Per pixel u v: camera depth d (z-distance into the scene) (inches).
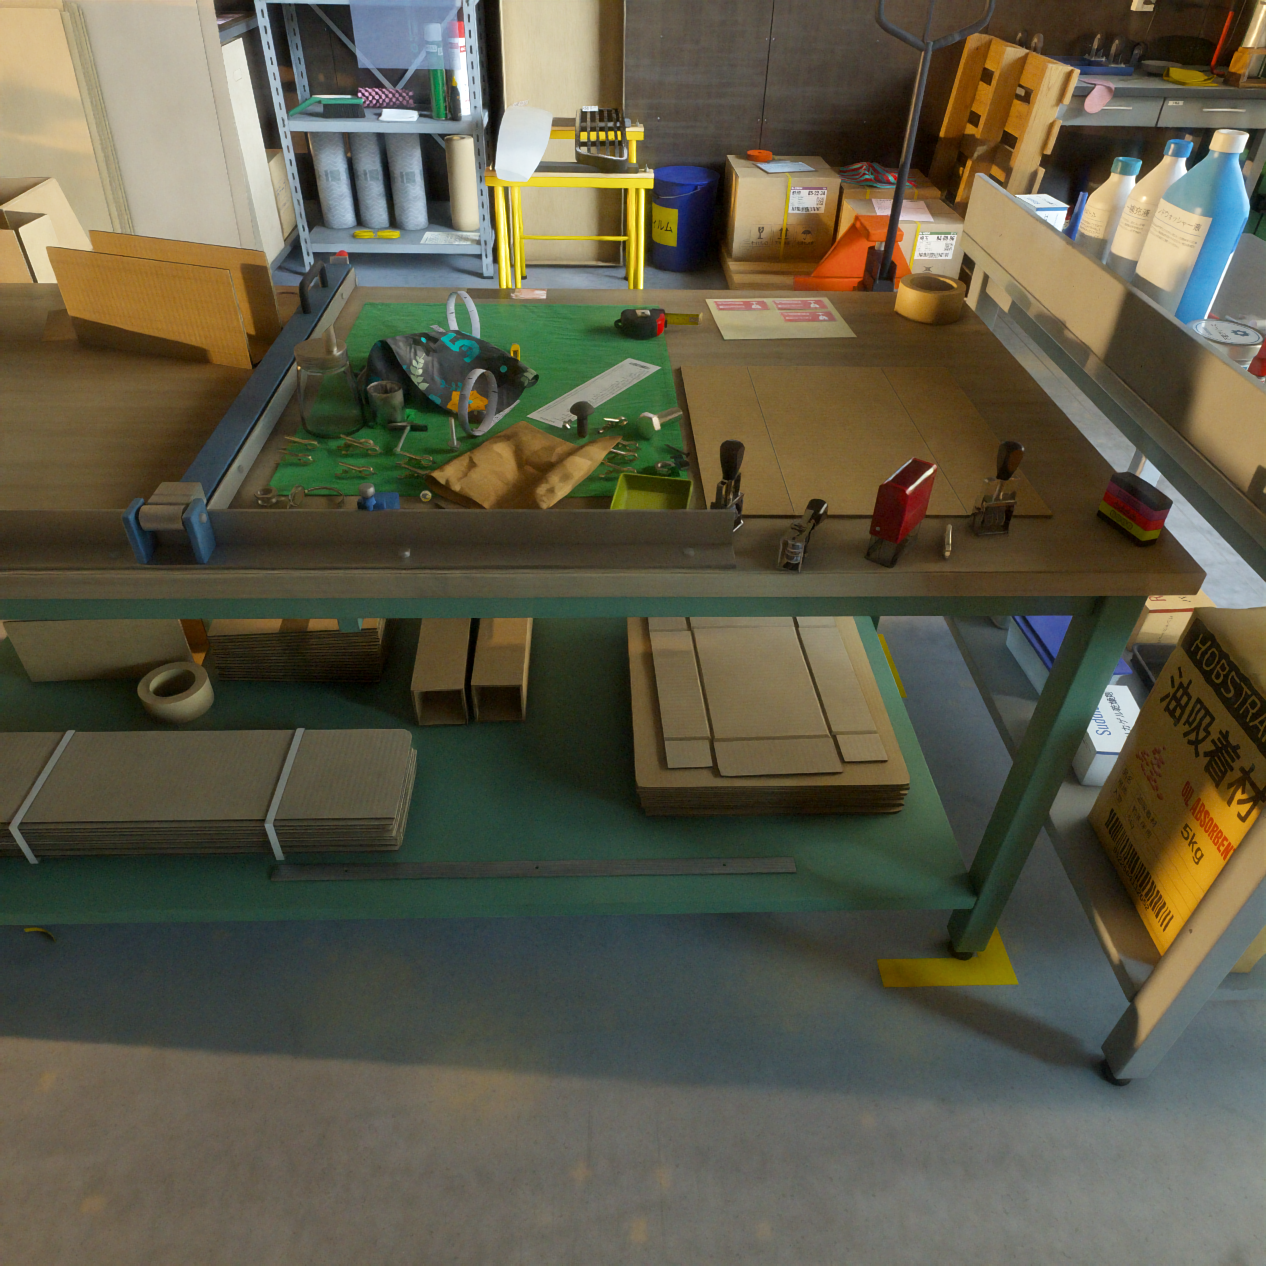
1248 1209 49.24
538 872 56.19
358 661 68.20
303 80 154.26
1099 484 45.07
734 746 60.37
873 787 58.55
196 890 54.80
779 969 59.52
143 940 60.13
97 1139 50.68
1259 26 141.85
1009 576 39.18
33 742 59.26
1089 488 44.75
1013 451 38.75
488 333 58.07
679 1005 57.47
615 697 68.54
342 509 38.44
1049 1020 57.24
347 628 43.41
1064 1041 56.21
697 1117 52.28
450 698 67.77
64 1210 47.97
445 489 42.96
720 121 160.83
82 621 65.49
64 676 68.40
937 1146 51.36
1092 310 52.93
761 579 38.83
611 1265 46.61
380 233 158.04
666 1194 49.18
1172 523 102.85
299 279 157.95
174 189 134.56
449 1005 57.13
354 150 155.56
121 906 53.85
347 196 159.92
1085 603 42.40
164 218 136.42
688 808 59.90
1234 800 46.49
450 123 145.33
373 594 38.62
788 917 62.53
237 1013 56.43
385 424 47.70
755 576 38.73
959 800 70.90
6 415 48.16
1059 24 153.57
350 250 156.69
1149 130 164.08
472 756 63.63
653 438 47.67
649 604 41.57
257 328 55.48
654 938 61.07
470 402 49.34
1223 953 45.21
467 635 68.13
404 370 49.28
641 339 57.87
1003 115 144.01
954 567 39.28
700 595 39.24
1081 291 54.11
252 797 56.15
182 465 44.54
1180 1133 52.19
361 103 145.52
